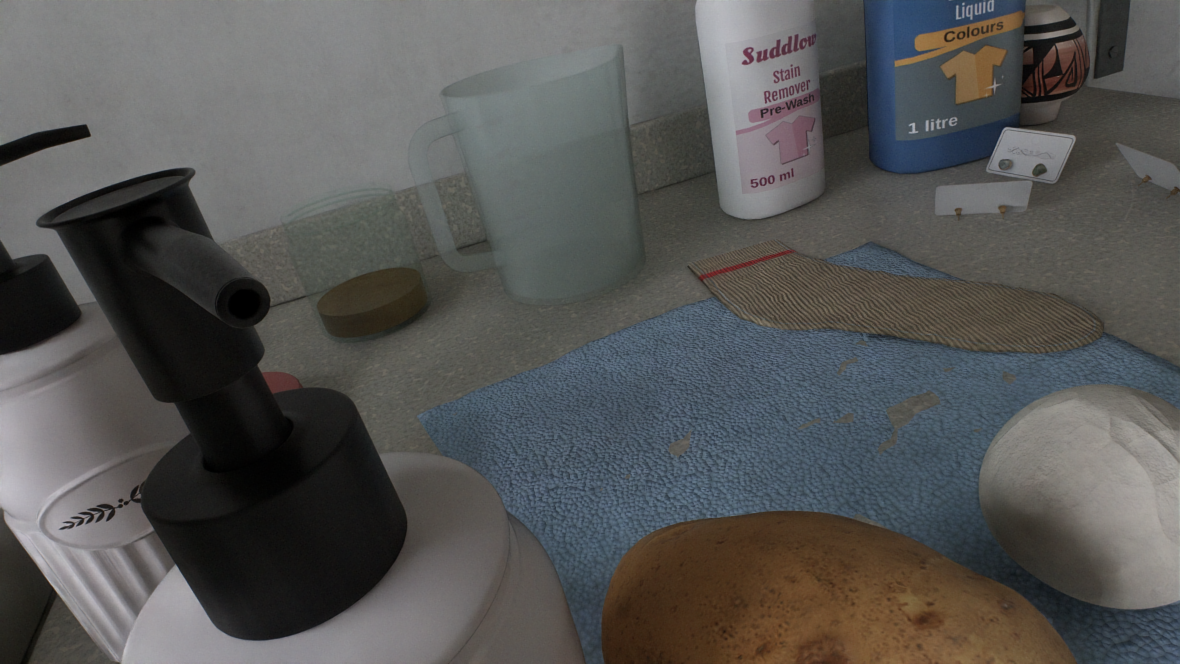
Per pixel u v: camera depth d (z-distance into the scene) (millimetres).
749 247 506
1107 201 469
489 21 587
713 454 327
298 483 100
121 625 271
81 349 241
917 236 478
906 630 154
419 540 120
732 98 512
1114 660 209
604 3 611
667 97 659
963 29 522
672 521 294
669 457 331
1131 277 385
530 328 470
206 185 567
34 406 234
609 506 310
